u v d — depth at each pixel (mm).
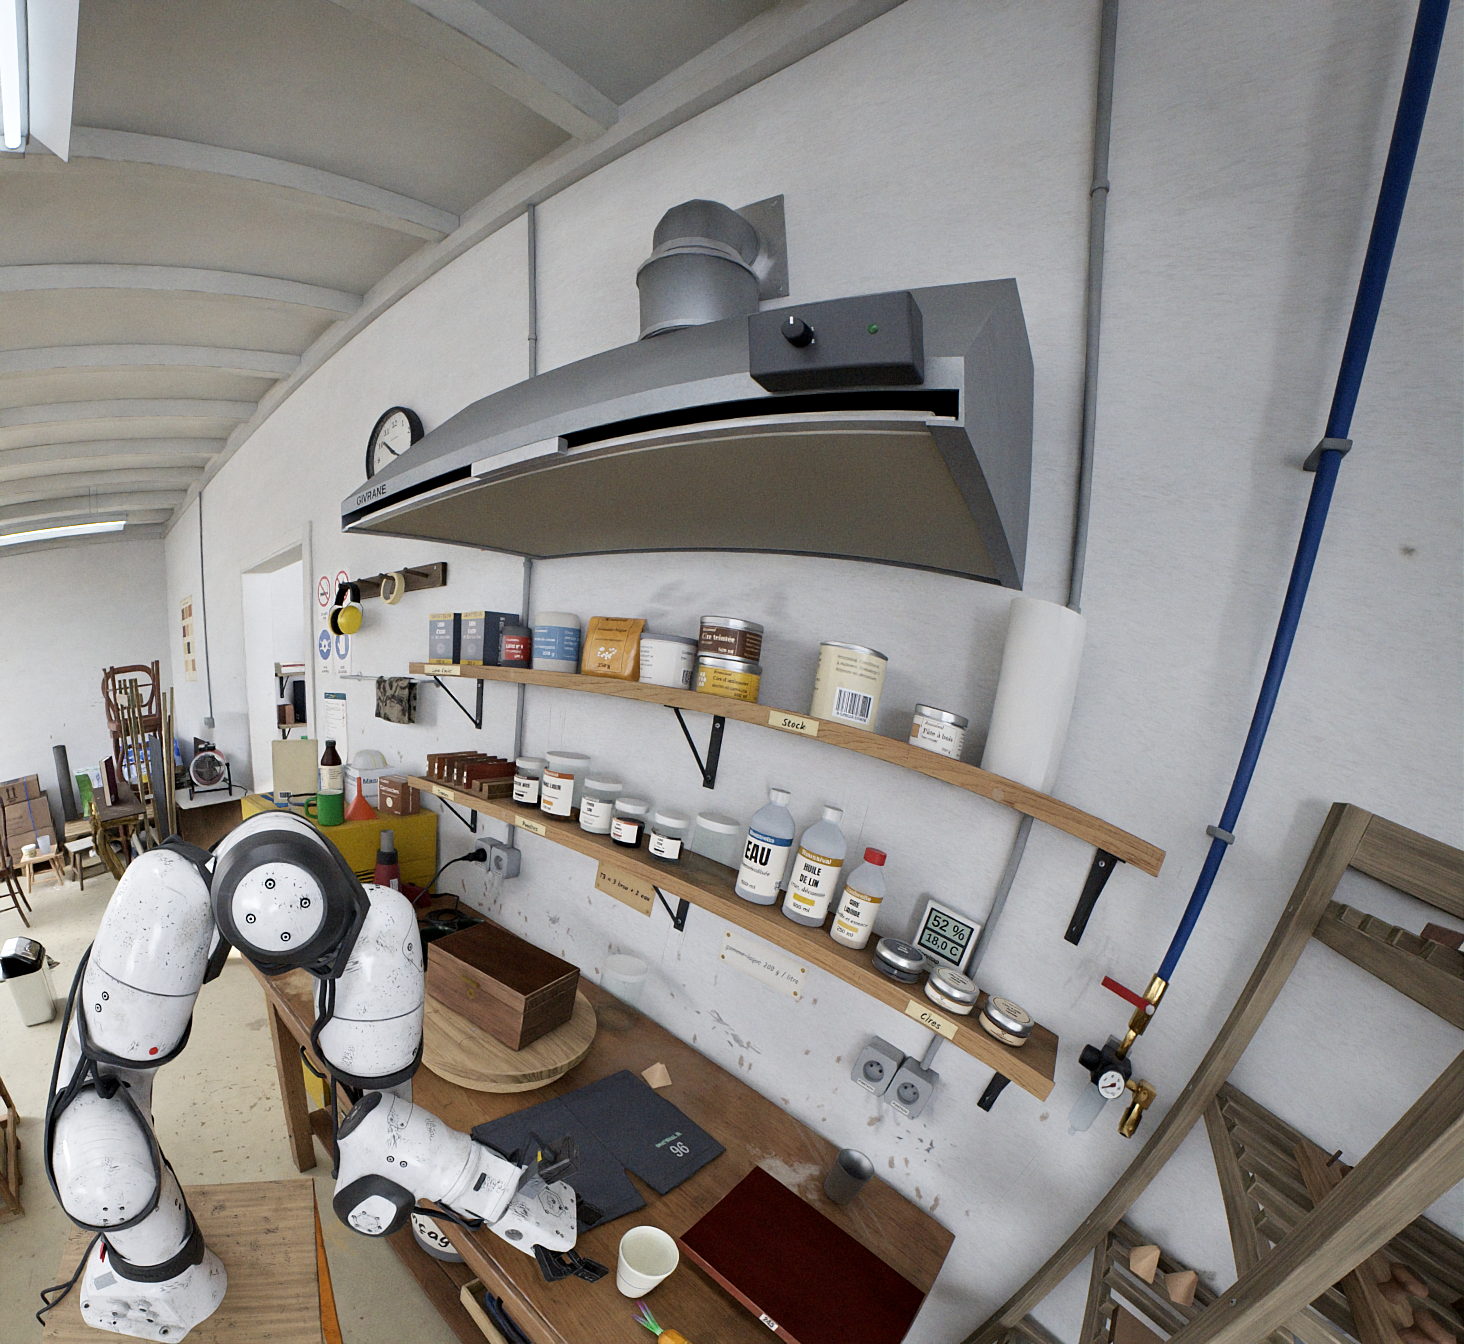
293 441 1811
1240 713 202
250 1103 2231
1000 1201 630
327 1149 1783
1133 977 412
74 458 2034
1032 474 304
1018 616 364
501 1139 940
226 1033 2617
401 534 918
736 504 518
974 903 615
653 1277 628
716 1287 692
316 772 1803
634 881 1204
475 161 507
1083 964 479
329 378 1460
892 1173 816
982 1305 655
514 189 553
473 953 1093
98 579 3971
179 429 2136
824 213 265
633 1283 655
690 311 436
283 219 704
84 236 597
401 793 1671
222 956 518
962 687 533
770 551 692
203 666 3755
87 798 4605
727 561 767
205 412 1876
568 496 620
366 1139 605
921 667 575
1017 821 525
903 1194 799
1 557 3403
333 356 1389
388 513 777
